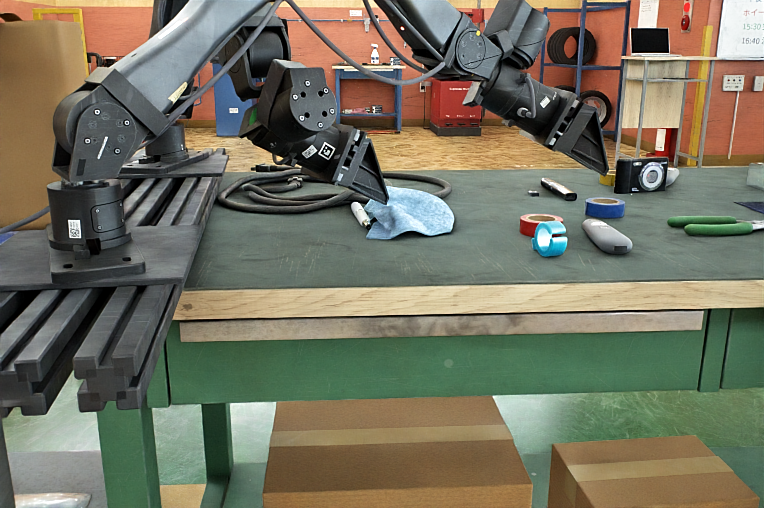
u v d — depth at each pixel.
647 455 1.289
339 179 0.875
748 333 0.830
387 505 1.063
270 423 2.051
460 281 0.745
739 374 0.845
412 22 0.807
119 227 0.669
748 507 1.171
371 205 1.010
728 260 0.818
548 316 0.772
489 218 1.016
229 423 1.470
